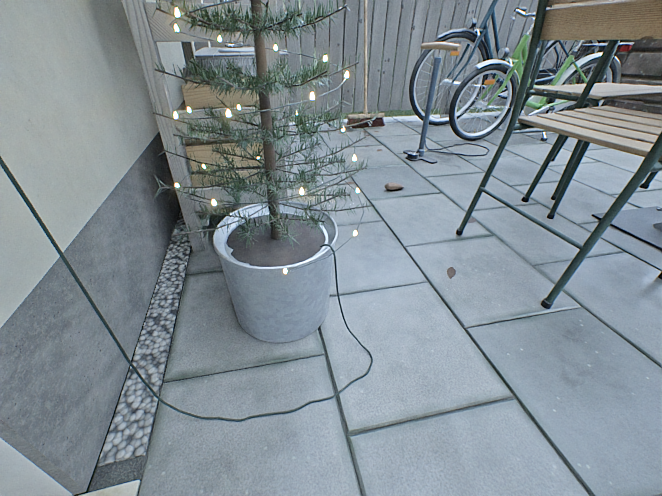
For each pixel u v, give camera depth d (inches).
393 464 23.24
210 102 41.73
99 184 28.51
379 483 22.27
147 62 31.90
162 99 33.99
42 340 19.42
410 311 35.87
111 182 30.90
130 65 39.94
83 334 23.52
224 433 25.05
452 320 34.71
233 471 22.90
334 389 28.40
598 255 44.81
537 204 57.61
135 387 28.38
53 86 23.64
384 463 23.29
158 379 29.02
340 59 99.68
